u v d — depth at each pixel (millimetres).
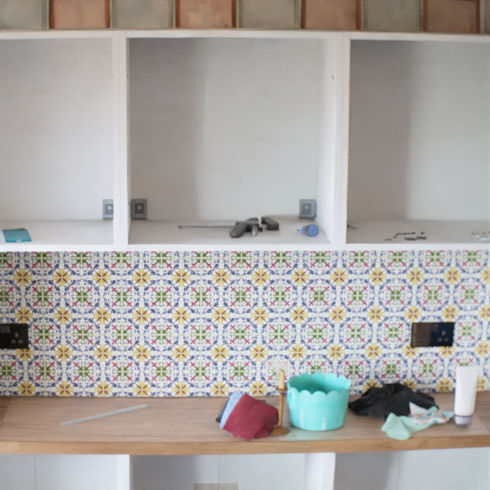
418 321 3377
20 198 3307
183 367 3425
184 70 3217
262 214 3300
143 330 3403
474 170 3256
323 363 3412
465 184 3266
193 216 3307
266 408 3159
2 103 3249
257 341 3402
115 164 2926
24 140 3271
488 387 3418
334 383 3260
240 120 3244
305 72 3209
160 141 3262
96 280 3373
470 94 3209
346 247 2958
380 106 3224
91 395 3451
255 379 3428
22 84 3236
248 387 3434
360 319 3380
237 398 3219
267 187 3283
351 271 3349
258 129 3248
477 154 3246
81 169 3285
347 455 3457
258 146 3258
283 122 3242
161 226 3213
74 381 3443
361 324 3383
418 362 3405
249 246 2964
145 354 3419
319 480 3138
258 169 3272
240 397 3179
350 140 3248
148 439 3097
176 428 3178
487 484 3350
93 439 3100
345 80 2865
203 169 3276
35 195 3304
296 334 3394
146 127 3255
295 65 3206
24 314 3401
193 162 3273
